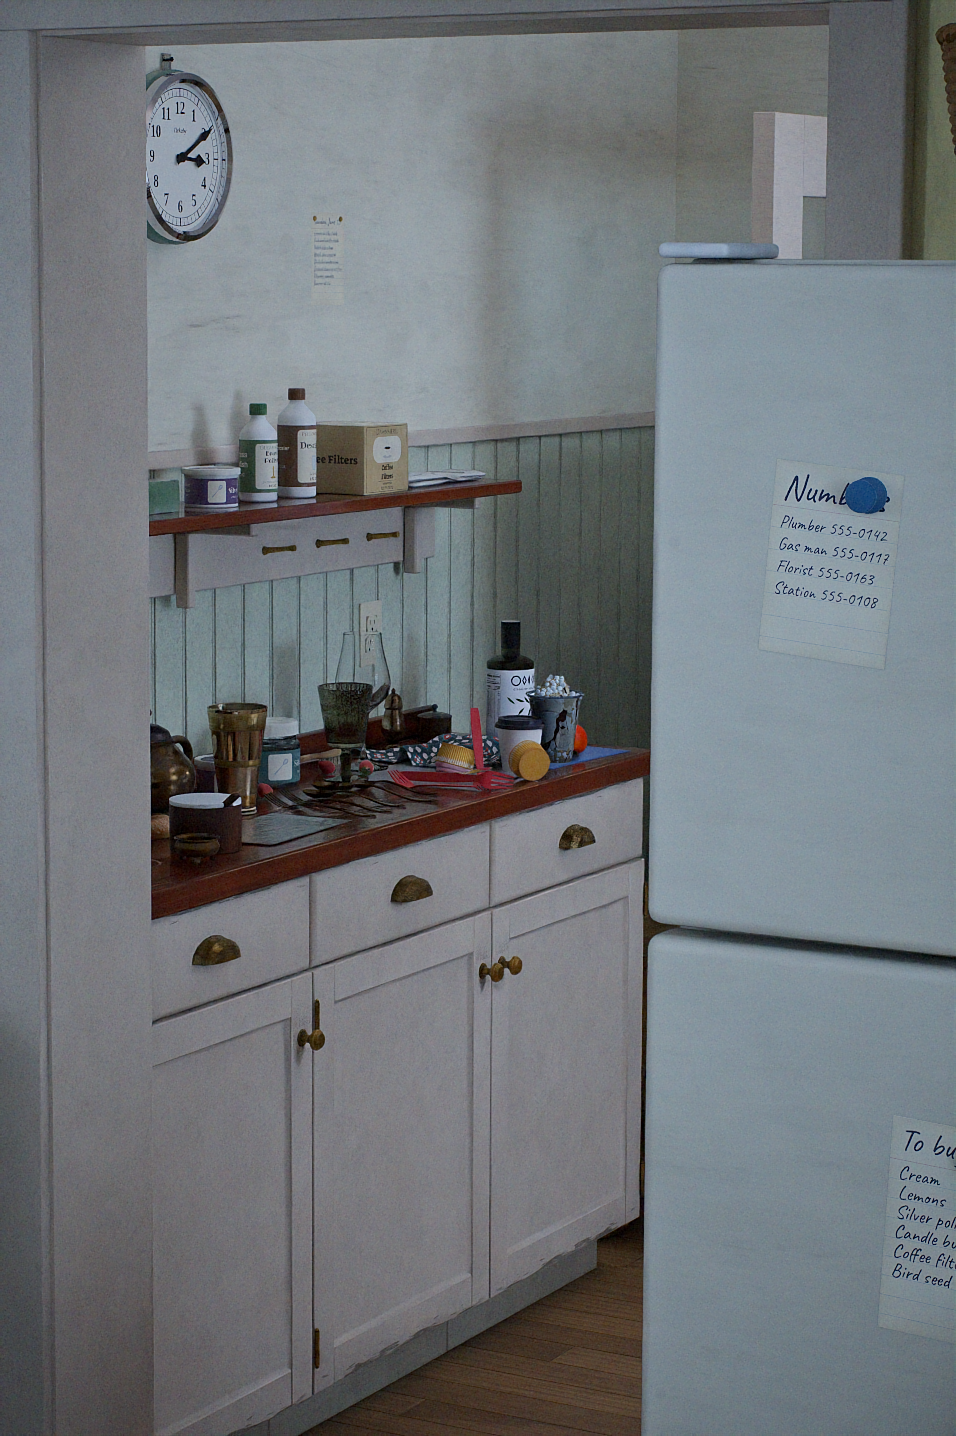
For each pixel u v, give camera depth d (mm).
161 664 5084
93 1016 4042
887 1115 2559
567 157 6114
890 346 2486
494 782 5150
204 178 5044
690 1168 2648
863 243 3333
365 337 5537
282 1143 4686
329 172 5403
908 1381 2576
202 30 3706
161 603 5072
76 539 3942
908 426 2486
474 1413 5026
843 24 3317
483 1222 5209
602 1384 5160
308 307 5376
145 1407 4202
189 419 5102
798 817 2567
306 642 5444
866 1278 2584
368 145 5502
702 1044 2630
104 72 3924
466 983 5123
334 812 4933
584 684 6326
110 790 4039
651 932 6345
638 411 6443
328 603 5495
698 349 2563
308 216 5357
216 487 4950
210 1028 4487
